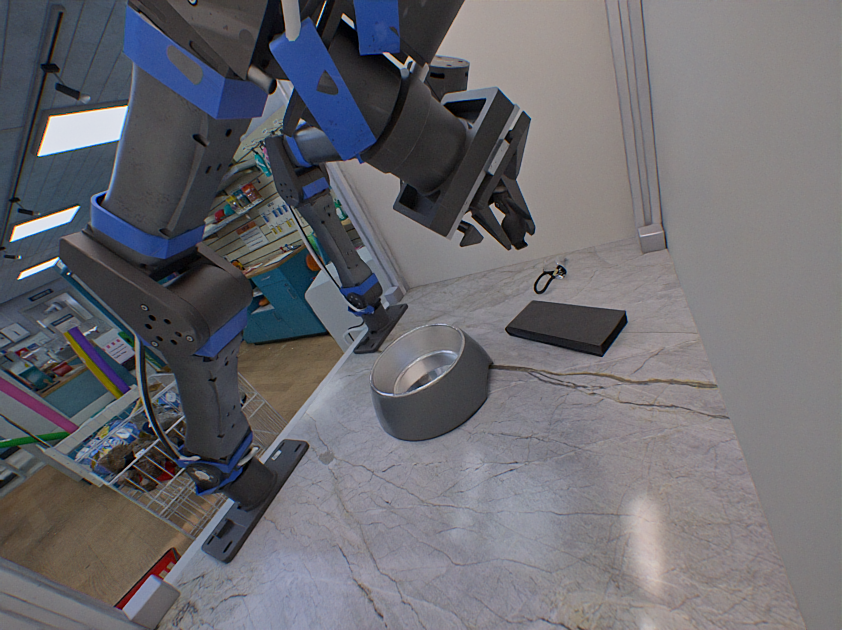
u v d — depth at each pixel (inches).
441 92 14.26
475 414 17.98
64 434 111.19
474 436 16.80
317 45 6.23
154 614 15.99
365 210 33.21
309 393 102.33
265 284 127.30
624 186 23.74
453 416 17.55
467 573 11.96
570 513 12.05
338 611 12.86
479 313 26.50
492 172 8.97
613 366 16.50
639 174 21.73
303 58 6.32
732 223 8.55
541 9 19.79
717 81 8.01
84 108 79.59
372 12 5.96
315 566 14.86
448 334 21.92
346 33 6.60
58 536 99.46
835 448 5.33
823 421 5.57
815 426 5.87
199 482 17.58
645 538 10.53
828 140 4.32
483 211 13.93
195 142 8.19
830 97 4.16
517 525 12.52
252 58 6.50
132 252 9.99
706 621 8.62
